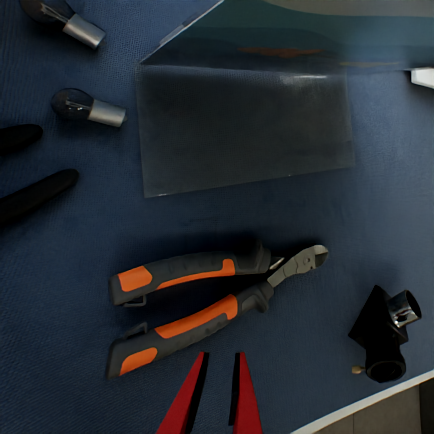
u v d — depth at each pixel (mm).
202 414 277
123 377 251
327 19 117
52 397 234
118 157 261
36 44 240
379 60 224
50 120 240
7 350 226
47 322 232
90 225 246
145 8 282
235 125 315
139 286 235
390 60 225
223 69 291
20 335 227
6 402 227
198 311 281
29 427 232
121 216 258
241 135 317
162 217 274
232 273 279
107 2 266
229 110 313
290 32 129
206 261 267
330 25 127
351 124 392
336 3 98
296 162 347
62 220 238
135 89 272
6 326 225
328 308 351
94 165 252
